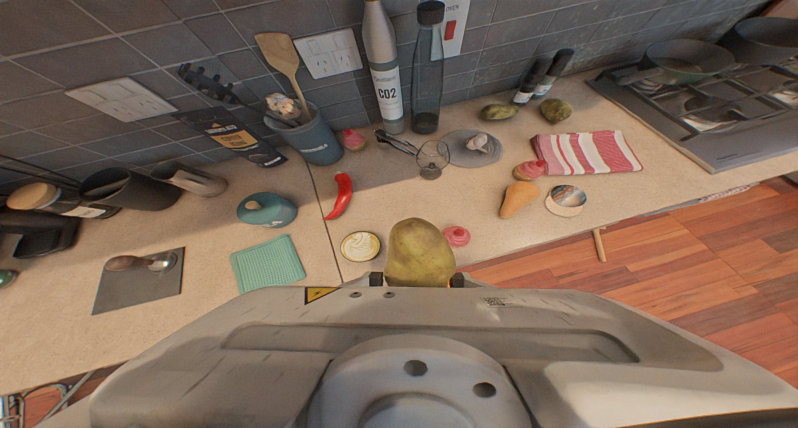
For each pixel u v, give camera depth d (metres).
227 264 0.448
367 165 0.537
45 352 0.398
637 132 0.522
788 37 0.536
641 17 0.494
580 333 0.072
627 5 0.455
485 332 0.073
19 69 0.295
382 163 0.536
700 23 0.564
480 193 0.479
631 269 1.175
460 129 0.567
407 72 0.467
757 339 1.005
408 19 0.367
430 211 0.468
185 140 0.482
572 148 0.503
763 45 0.491
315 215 0.484
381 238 0.449
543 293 0.101
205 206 0.517
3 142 0.382
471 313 0.083
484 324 0.076
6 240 0.515
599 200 0.451
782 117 0.505
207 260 0.455
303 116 0.472
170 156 0.515
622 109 0.555
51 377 0.379
